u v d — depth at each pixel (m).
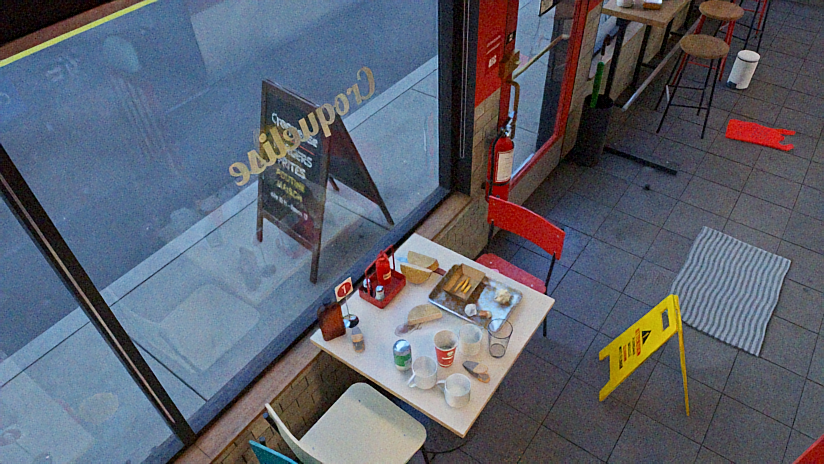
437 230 2.805
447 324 2.199
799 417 2.659
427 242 2.517
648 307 3.151
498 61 2.606
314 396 2.489
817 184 3.854
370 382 2.868
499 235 3.586
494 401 2.773
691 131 4.330
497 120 2.880
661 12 3.652
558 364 2.910
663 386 2.802
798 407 2.700
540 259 3.431
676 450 2.569
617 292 3.233
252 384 2.215
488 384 2.009
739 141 4.226
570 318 3.114
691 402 2.736
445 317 2.223
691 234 3.545
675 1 3.771
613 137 4.299
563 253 3.461
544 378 2.855
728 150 4.150
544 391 2.803
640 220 3.648
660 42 5.165
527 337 2.145
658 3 3.650
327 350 2.136
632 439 2.613
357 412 2.256
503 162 2.825
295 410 2.399
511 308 2.239
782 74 4.909
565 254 3.455
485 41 2.431
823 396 2.732
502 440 2.631
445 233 2.929
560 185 3.916
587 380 2.840
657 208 3.724
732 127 4.344
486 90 2.633
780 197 3.769
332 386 2.594
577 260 3.417
